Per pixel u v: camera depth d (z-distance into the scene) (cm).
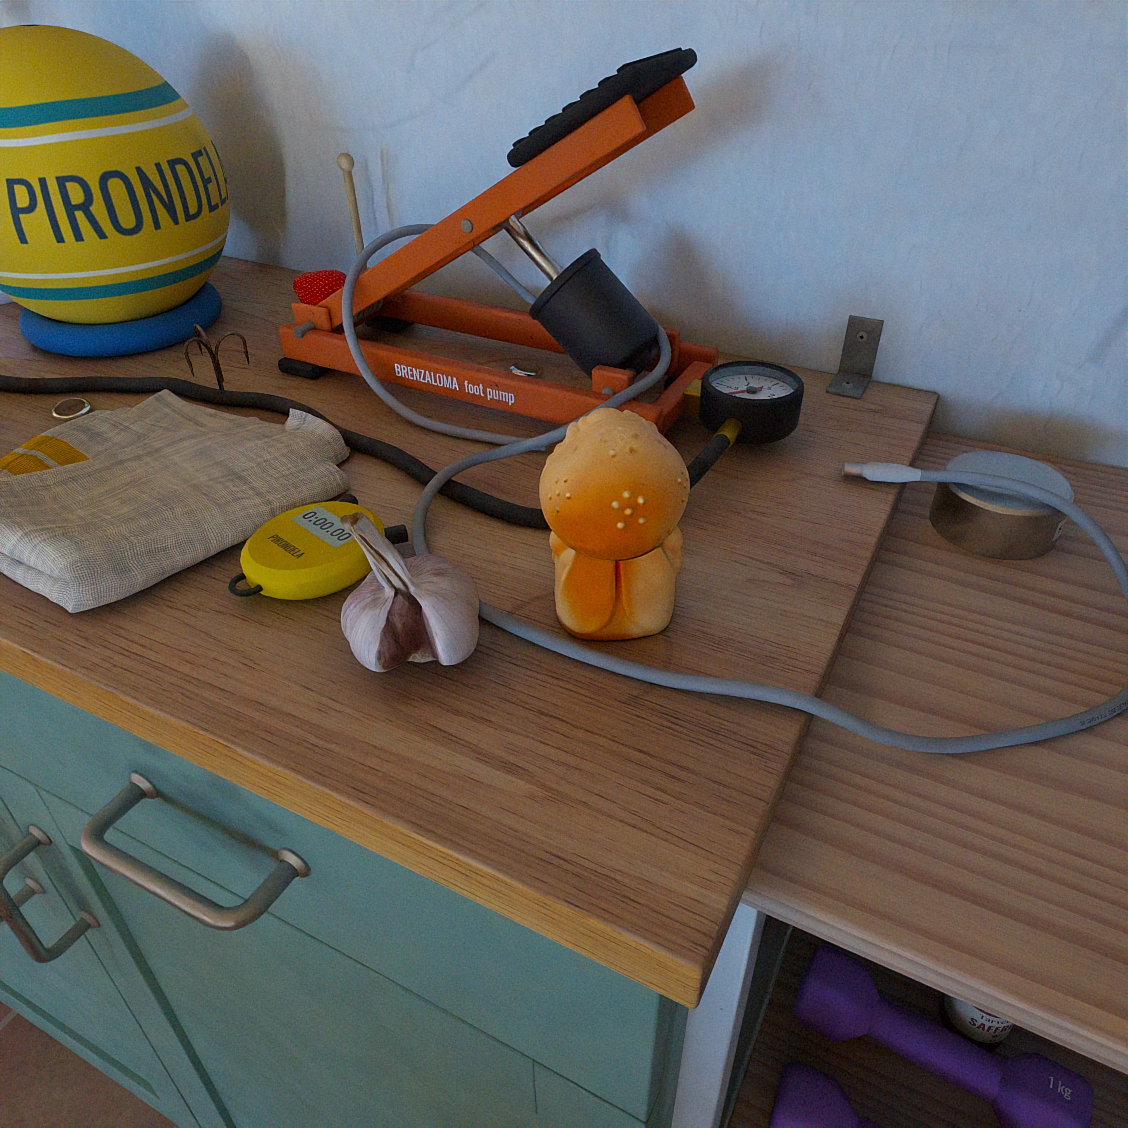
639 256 61.3
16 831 58.6
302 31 64.2
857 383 57.0
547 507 33.8
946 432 57.9
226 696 34.5
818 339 58.5
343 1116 61.5
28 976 89.2
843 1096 55.4
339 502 42.8
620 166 58.5
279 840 38.8
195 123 58.4
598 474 32.0
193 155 57.3
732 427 47.4
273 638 37.3
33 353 61.7
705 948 26.0
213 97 71.1
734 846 28.9
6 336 64.1
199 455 46.6
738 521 44.4
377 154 66.8
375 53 62.4
